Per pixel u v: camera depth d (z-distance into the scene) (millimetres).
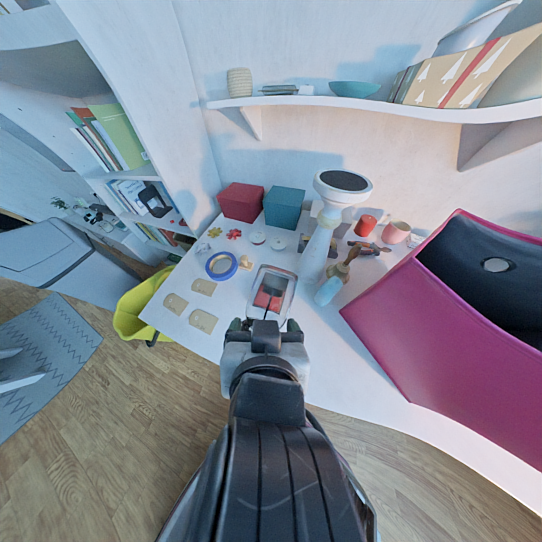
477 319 119
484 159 299
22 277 553
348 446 608
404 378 242
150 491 534
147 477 553
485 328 116
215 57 346
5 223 1997
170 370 859
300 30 269
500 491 538
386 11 229
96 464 583
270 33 285
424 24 228
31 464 607
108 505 528
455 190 404
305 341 351
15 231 554
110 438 625
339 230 533
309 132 453
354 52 271
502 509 521
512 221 399
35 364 833
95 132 414
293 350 144
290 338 166
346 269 413
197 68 377
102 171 594
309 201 668
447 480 539
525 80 200
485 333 117
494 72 187
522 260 199
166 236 947
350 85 246
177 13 302
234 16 280
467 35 185
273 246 519
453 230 266
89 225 1196
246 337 165
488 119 199
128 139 455
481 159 305
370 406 257
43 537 520
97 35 214
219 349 343
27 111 451
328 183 214
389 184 487
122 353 902
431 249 320
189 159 507
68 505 541
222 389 127
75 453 606
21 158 1338
